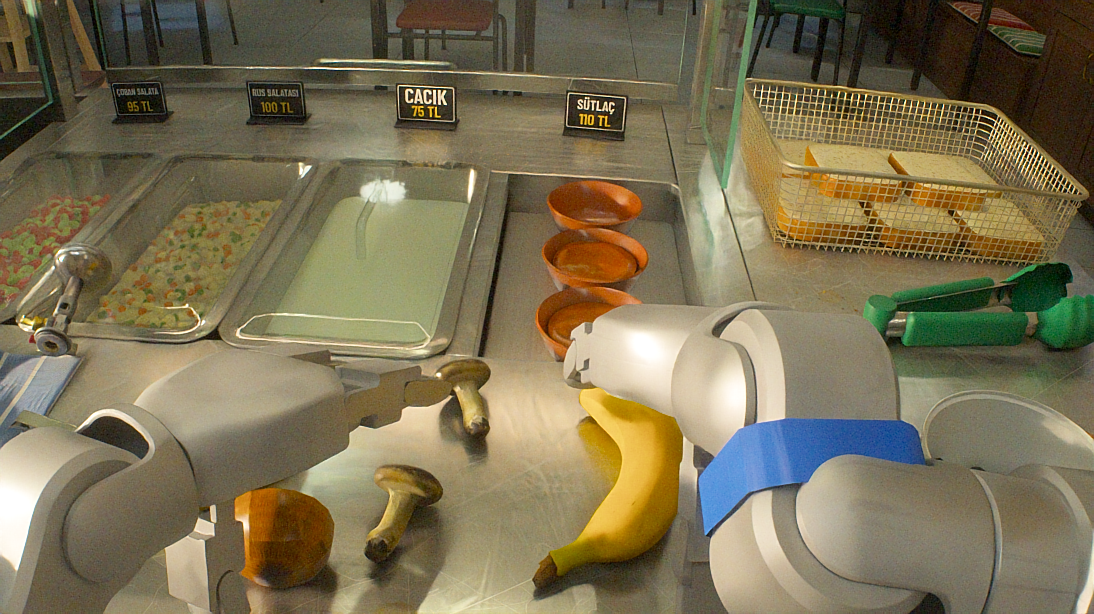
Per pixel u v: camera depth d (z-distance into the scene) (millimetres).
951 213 767
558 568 413
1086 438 411
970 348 611
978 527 201
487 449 500
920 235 718
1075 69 2904
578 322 630
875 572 195
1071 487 215
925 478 210
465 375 516
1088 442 410
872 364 227
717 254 709
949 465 221
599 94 892
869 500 201
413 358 567
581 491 475
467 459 492
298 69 977
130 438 302
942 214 750
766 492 210
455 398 537
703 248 716
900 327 593
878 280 688
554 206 789
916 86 4038
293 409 320
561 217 754
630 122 954
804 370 223
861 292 670
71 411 503
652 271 766
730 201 795
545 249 702
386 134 893
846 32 4947
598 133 912
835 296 663
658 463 442
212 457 297
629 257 713
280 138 876
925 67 4288
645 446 454
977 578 197
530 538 444
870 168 776
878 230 735
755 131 801
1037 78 3181
